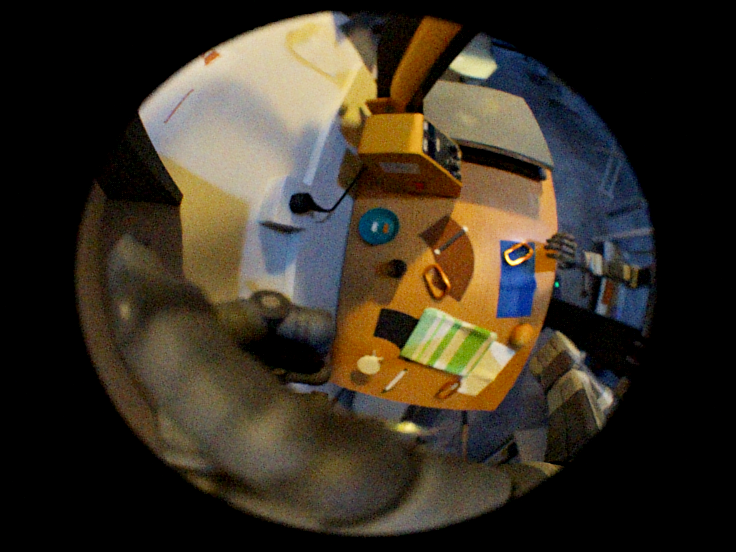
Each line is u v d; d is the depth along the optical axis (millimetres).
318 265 468
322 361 81
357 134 472
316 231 430
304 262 370
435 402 501
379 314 549
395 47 104
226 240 219
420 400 518
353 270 568
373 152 291
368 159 321
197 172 136
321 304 515
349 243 568
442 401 493
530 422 869
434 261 493
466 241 462
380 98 306
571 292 853
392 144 278
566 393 76
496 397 427
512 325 423
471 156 390
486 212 436
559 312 584
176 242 141
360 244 557
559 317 563
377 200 533
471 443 1105
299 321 56
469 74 262
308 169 329
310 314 60
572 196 762
